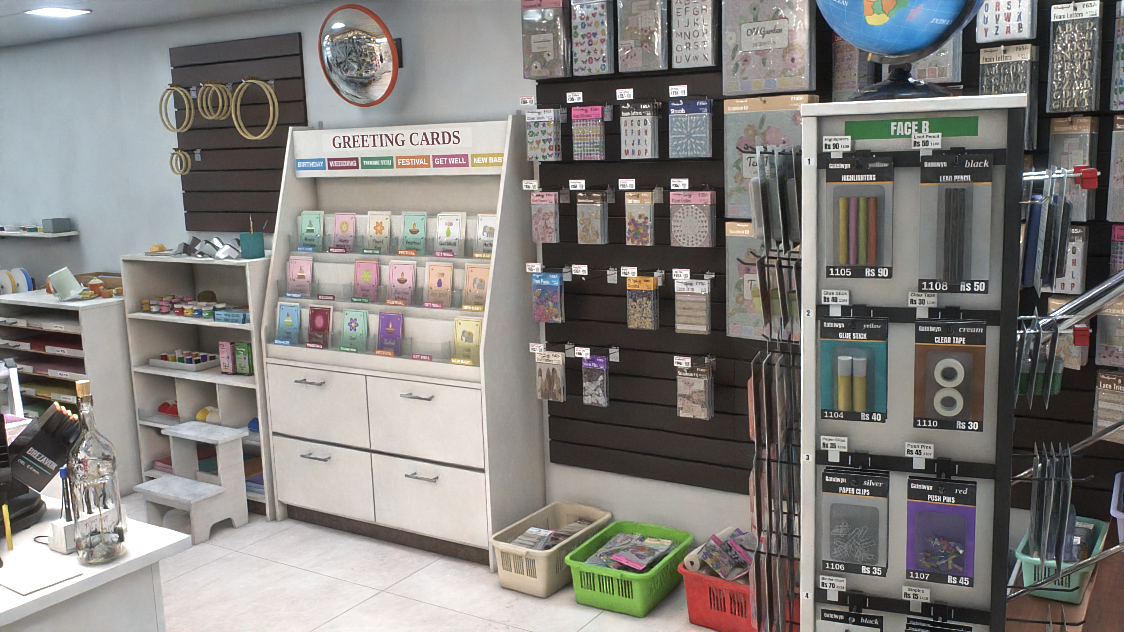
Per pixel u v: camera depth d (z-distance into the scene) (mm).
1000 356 1599
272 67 4616
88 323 4726
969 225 1534
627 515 3980
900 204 1638
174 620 3593
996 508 1638
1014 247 1566
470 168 3968
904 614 1742
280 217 4425
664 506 3884
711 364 3663
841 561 1655
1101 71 2874
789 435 2043
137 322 4894
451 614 3565
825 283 1703
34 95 5661
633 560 3532
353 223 4318
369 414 4118
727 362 3631
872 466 1708
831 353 1621
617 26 3660
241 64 4720
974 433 1651
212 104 4868
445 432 3914
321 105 4515
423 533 4086
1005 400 1606
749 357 3582
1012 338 1588
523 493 4035
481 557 3980
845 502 1638
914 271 1646
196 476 4636
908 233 1641
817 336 1723
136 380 4907
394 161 4169
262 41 4625
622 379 3876
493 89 4011
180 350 4995
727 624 3343
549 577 3655
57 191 5684
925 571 1616
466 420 3849
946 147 1598
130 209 5358
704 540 3813
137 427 4945
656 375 3794
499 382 3853
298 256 4418
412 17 4170
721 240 3571
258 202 4801
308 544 4244
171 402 4978
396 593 3748
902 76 1755
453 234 4031
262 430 4457
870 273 1611
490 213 3938
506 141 3824
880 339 1588
